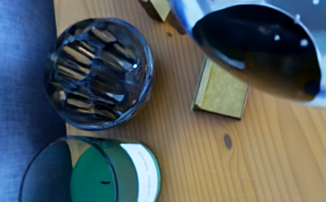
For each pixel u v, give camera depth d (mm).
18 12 304
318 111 212
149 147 251
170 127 248
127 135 261
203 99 224
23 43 297
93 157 226
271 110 223
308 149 209
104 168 222
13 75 274
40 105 294
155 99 258
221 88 221
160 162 245
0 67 268
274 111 222
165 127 250
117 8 293
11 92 267
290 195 207
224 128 232
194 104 226
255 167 219
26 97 279
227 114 215
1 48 275
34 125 278
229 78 220
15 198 242
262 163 217
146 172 203
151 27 275
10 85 269
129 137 260
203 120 239
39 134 282
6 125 255
